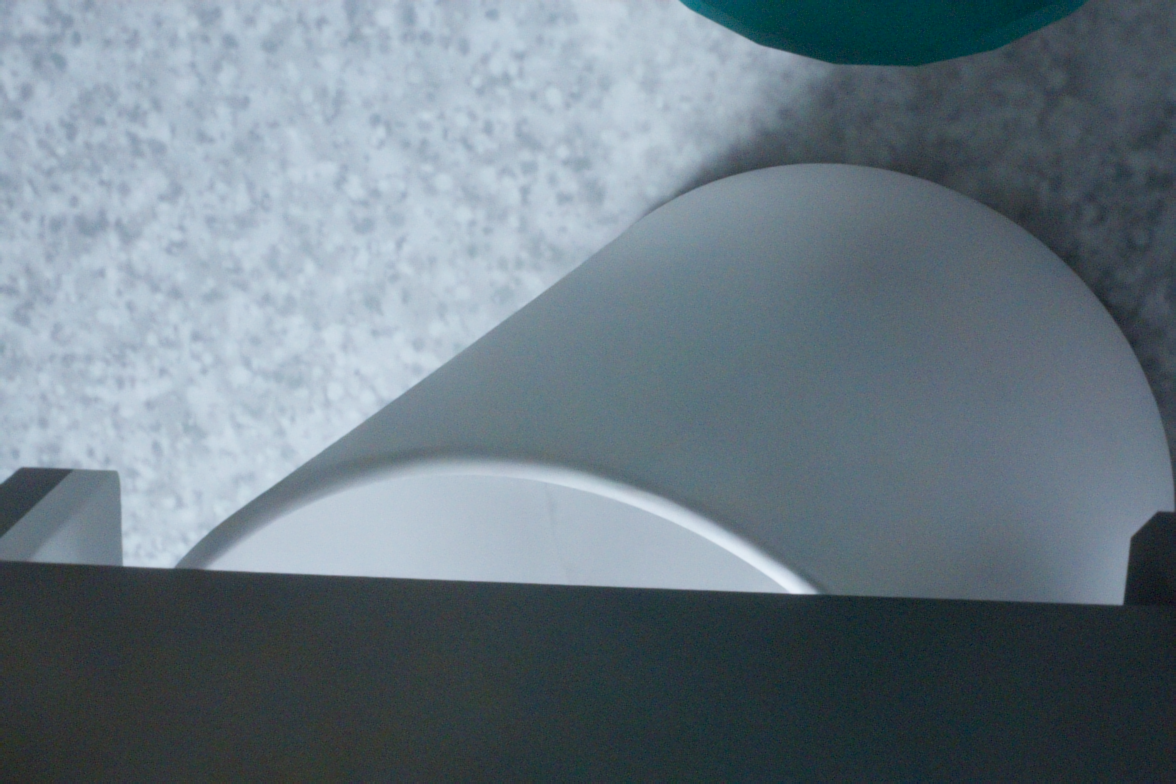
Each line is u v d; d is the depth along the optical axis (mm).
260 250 250
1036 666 96
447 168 240
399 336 248
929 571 151
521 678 93
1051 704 92
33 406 267
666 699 92
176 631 96
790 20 181
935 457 165
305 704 90
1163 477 215
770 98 226
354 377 251
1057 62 215
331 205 246
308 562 187
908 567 149
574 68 232
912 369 176
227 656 94
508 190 238
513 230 239
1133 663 97
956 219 212
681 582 241
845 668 95
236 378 256
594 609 100
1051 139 217
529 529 241
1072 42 214
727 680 94
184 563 156
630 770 86
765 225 200
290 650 95
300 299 251
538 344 170
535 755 87
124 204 255
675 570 241
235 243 251
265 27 242
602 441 147
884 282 190
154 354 259
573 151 234
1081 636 99
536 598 101
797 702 92
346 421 253
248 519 152
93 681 91
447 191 241
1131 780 86
